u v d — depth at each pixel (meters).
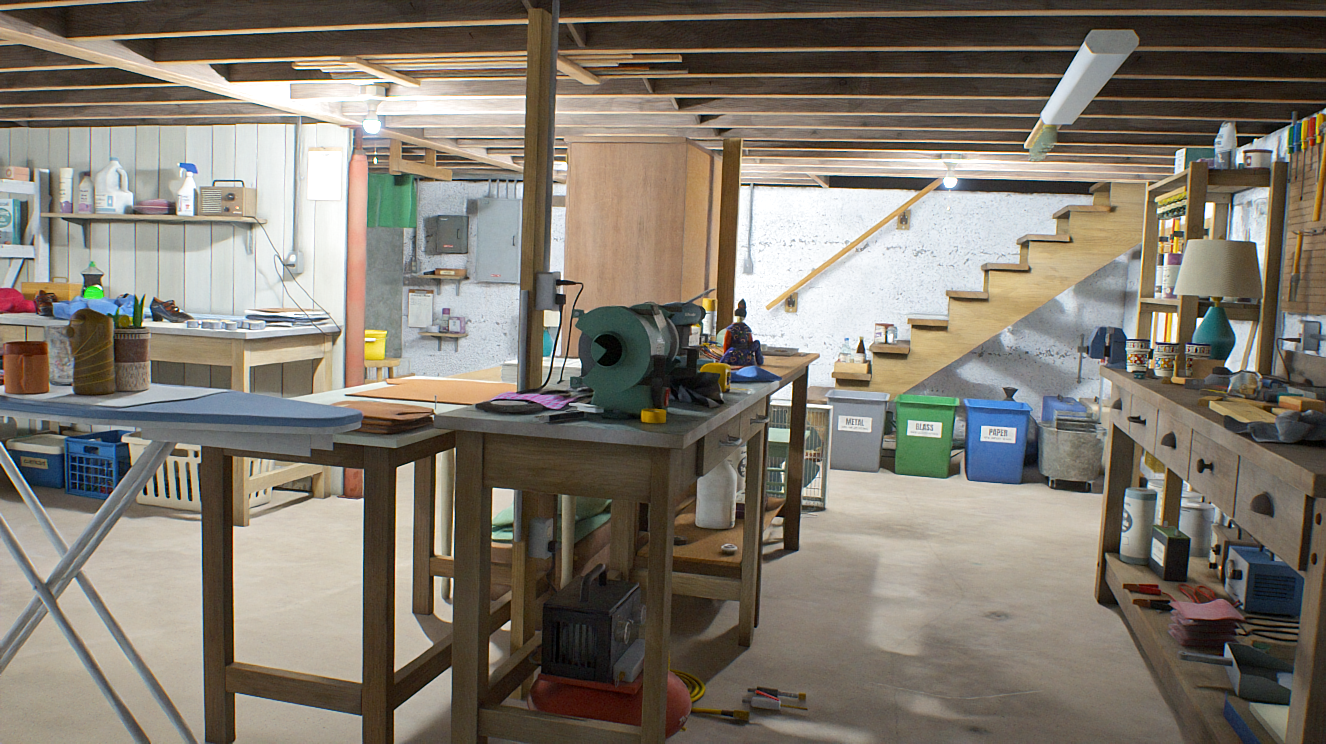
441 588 3.699
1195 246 3.644
